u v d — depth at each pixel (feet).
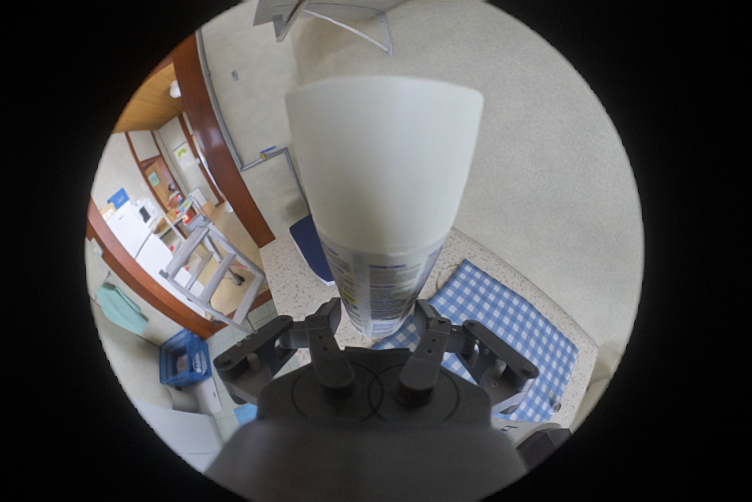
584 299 0.487
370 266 0.213
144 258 2.055
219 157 1.891
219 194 9.903
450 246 1.201
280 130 2.256
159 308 2.089
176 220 4.353
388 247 0.183
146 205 2.781
